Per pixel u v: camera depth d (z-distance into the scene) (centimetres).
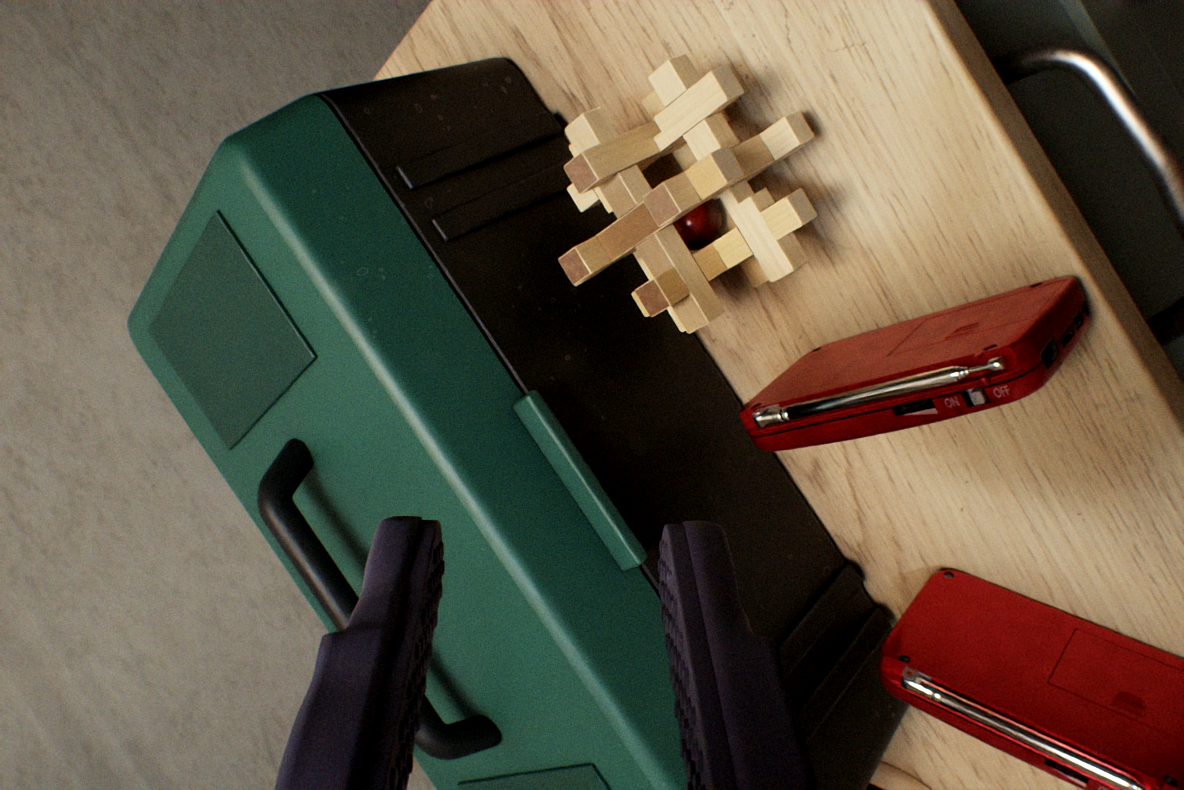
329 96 39.9
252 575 61.0
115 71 66.5
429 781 63.3
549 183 44.7
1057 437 39.0
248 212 38.2
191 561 59.1
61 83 64.0
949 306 39.4
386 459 39.9
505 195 42.9
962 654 40.2
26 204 60.3
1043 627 41.3
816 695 42.9
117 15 67.9
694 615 16.1
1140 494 38.0
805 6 37.7
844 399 35.4
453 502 38.2
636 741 38.0
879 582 47.8
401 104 41.8
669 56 42.3
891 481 44.8
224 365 44.6
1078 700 38.0
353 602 42.3
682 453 44.1
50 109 63.0
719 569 17.3
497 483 38.2
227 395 45.7
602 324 44.1
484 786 46.9
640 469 42.2
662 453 43.3
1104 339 36.3
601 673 38.0
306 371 40.8
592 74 45.2
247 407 45.0
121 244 62.9
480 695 43.7
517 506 38.3
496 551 37.9
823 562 47.0
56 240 60.6
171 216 65.5
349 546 45.2
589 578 38.9
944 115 36.3
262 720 58.6
